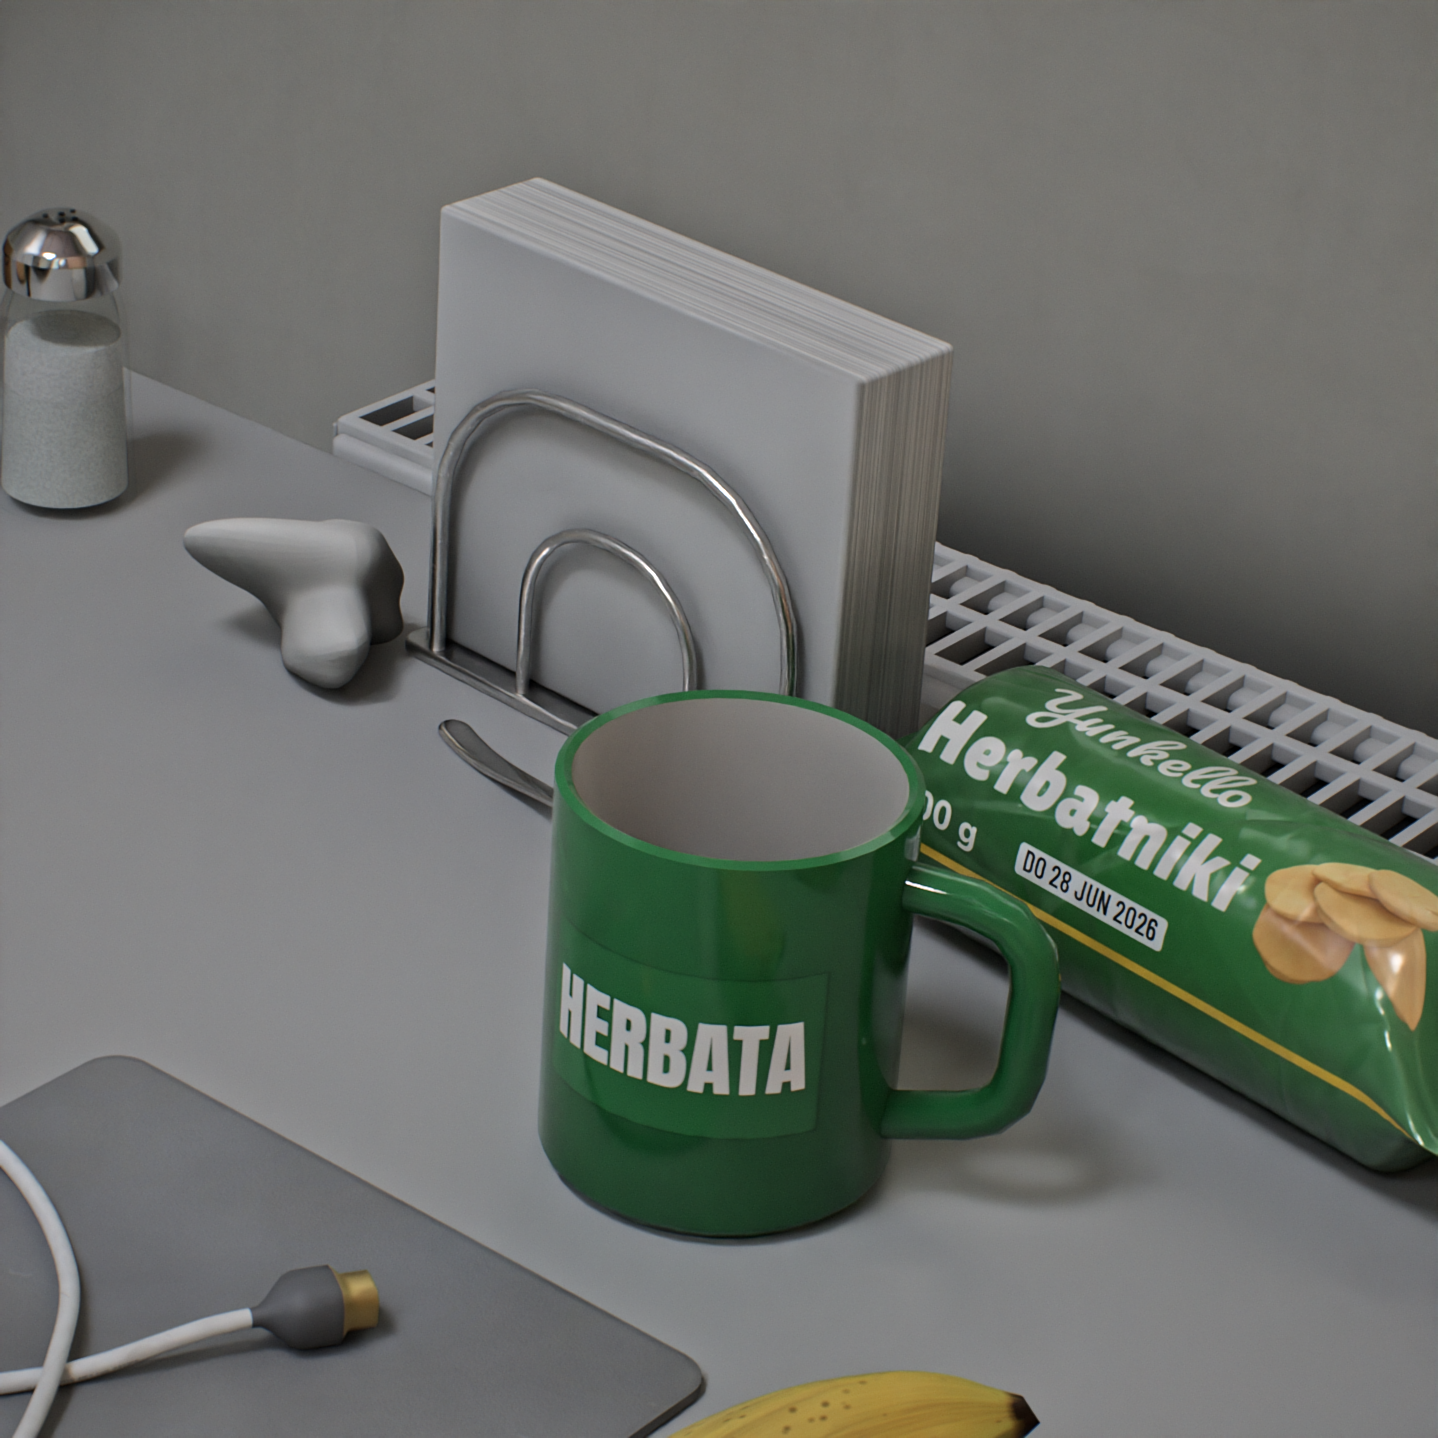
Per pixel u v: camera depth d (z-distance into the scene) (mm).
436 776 1097
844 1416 813
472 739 1111
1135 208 1217
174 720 1115
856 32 1260
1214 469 1229
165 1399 853
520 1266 901
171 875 1043
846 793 941
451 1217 922
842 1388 817
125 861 1048
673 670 1097
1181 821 970
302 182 1432
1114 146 1214
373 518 1232
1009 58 1228
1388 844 964
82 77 1486
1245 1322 906
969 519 1295
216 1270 893
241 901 1035
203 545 1129
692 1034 893
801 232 1299
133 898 1033
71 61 1487
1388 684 1215
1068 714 1007
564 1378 867
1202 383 1222
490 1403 858
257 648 1154
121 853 1051
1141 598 1262
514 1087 969
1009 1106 916
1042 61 1221
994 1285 912
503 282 1097
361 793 1086
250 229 1457
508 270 1094
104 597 1175
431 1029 989
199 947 1014
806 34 1273
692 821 955
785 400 1039
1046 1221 935
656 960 888
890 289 1284
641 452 1080
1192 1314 907
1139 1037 1006
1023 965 899
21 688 1125
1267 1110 981
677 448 1064
